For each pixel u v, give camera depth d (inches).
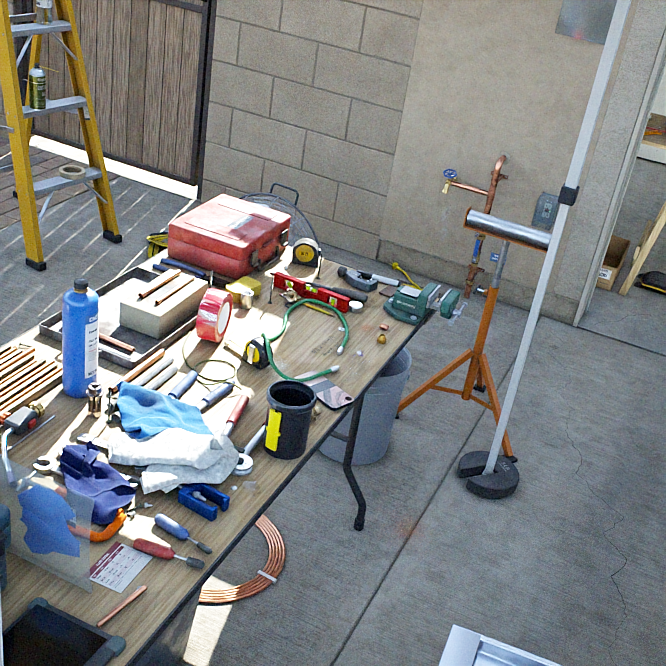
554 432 140.00
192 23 179.96
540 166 161.90
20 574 62.11
